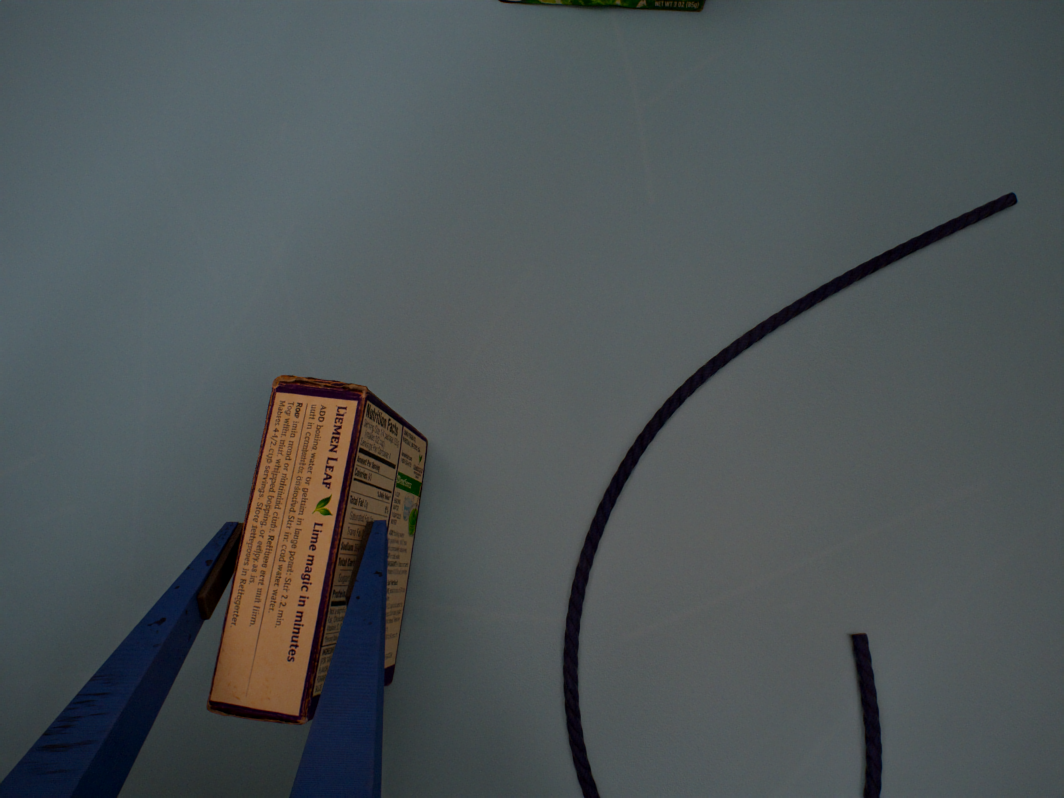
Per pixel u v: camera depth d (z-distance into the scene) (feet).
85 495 0.898
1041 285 0.861
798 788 0.757
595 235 0.923
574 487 0.851
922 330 0.860
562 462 0.859
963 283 0.870
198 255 0.963
